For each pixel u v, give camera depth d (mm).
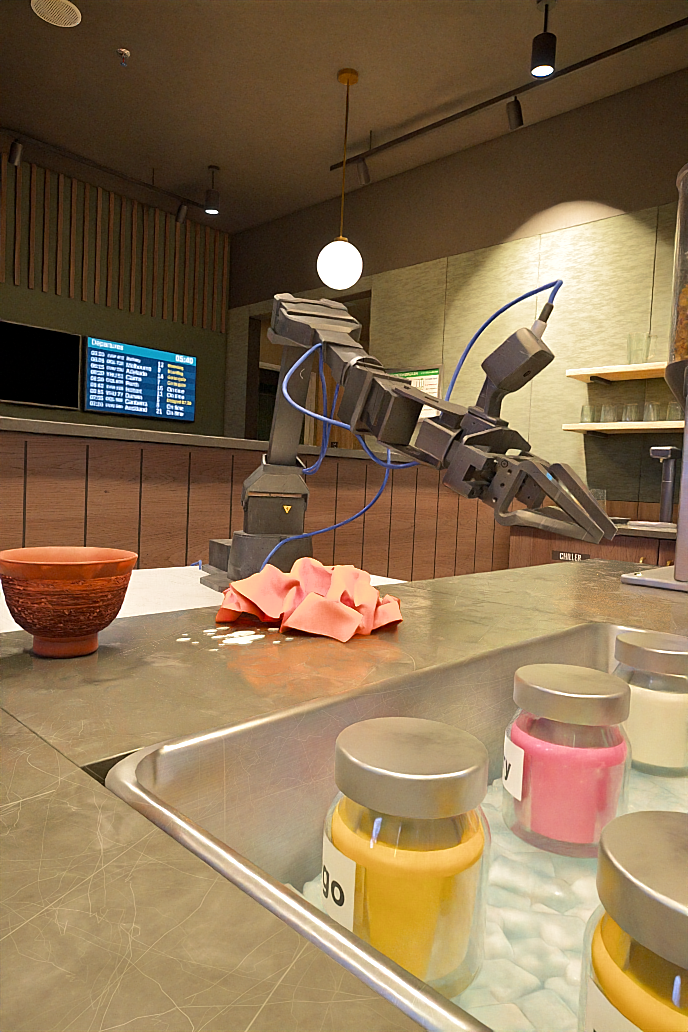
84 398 4650
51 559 476
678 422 2873
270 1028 149
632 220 3230
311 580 559
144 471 1795
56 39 3063
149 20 2905
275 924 184
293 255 4946
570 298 3451
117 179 4516
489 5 2721
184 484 1887
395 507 2563
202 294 5330
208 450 1937
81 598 415
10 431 1545
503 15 2775
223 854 213
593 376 3183
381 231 4346
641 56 2996
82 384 4685
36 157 4247
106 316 4775
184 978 163
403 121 3626
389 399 600
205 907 190
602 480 3338
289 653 467
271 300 5125
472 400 3868
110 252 4743
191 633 512
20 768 272
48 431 1592
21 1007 152
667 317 3120
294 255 4938
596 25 2809
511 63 3087
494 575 924
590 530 500
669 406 3116
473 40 2939
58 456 1628
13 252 4303
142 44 3071
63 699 354
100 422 4797
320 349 757
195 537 1925
